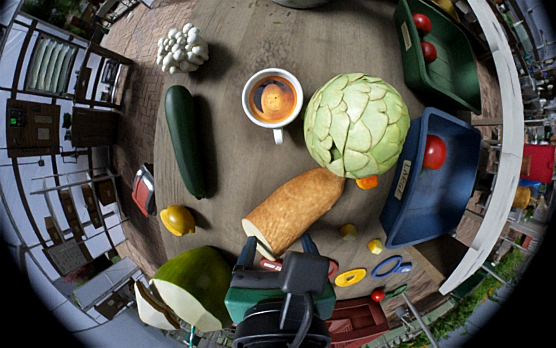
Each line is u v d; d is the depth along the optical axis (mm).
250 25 205
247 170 190
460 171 106
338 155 96
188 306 56
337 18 185
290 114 140
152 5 1489
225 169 195
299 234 116
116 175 1228
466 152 102
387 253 141
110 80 1085
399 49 166
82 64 587
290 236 111
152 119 1206
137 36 1445
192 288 81
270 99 147
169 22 1301
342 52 181
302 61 189
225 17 214
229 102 200
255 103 149
